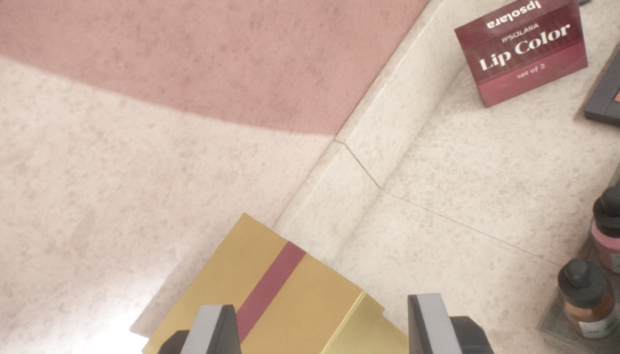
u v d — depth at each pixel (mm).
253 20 391
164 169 379
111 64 330
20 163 312
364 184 515
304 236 479
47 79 307
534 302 417
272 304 346
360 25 469
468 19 548
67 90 317
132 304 397
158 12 340
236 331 124
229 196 428
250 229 387
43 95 309
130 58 337
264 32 401
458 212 486
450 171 512
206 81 380
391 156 531
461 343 106
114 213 363
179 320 376
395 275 485
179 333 117
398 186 532
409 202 517
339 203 498
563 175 457
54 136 320
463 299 444
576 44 475
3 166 306
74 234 348
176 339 115
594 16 523
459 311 441
